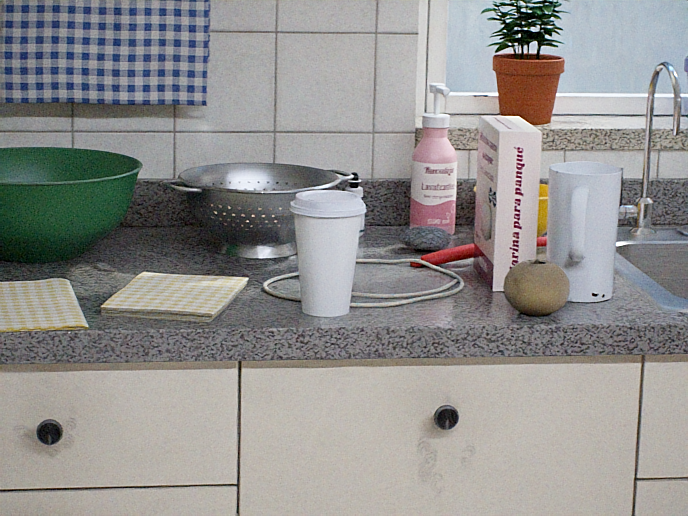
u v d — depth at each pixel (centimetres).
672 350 219.5
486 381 219.3
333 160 271.3
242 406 215.6
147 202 266.9
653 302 228.8
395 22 268.0
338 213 213.3
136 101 259.6
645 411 223.1
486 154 236.5
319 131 270.0
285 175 261.3
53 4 254.9
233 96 267.0
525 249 231.8
